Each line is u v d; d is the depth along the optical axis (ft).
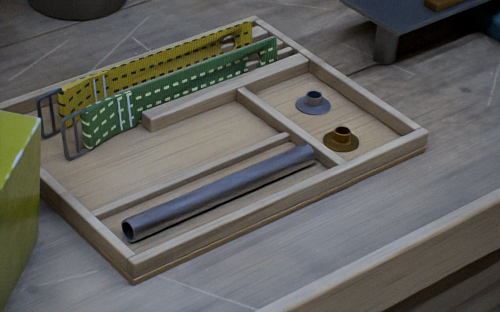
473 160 2.635
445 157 2.637
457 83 2.871
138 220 2.310
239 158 2.539
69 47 2.882
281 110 2.705
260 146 2.567
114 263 2.281
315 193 2.468
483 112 2.783
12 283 2.207
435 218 2.469
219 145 2.588
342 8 3.113
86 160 2.516
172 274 2.288
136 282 2.253
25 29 2.929
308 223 2.431
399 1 2.853
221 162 2.514
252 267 2.318
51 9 2.962
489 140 2.698
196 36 2.855
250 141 2.606
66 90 2.561
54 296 2.220
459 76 2.895
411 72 2.895
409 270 2.443
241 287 2.273
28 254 2.282
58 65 2.819
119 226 2.360
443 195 2.532
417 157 2.630
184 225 2.375
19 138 2.122
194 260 2.322
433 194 2.532
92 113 2.515
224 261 2.326
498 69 2.931
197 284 2.271
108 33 2.943
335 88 2.778
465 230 2.505
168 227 2.367
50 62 2.826
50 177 2.405
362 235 2.414
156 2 3.074
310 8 3.102
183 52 2.752
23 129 2.143
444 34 3.046
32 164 2.179
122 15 3.013
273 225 2.419
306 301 2.265
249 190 2.454
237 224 2.357
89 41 2.909
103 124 2.550
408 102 2.794
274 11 3.078
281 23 3.034
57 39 2.906
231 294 2.256
